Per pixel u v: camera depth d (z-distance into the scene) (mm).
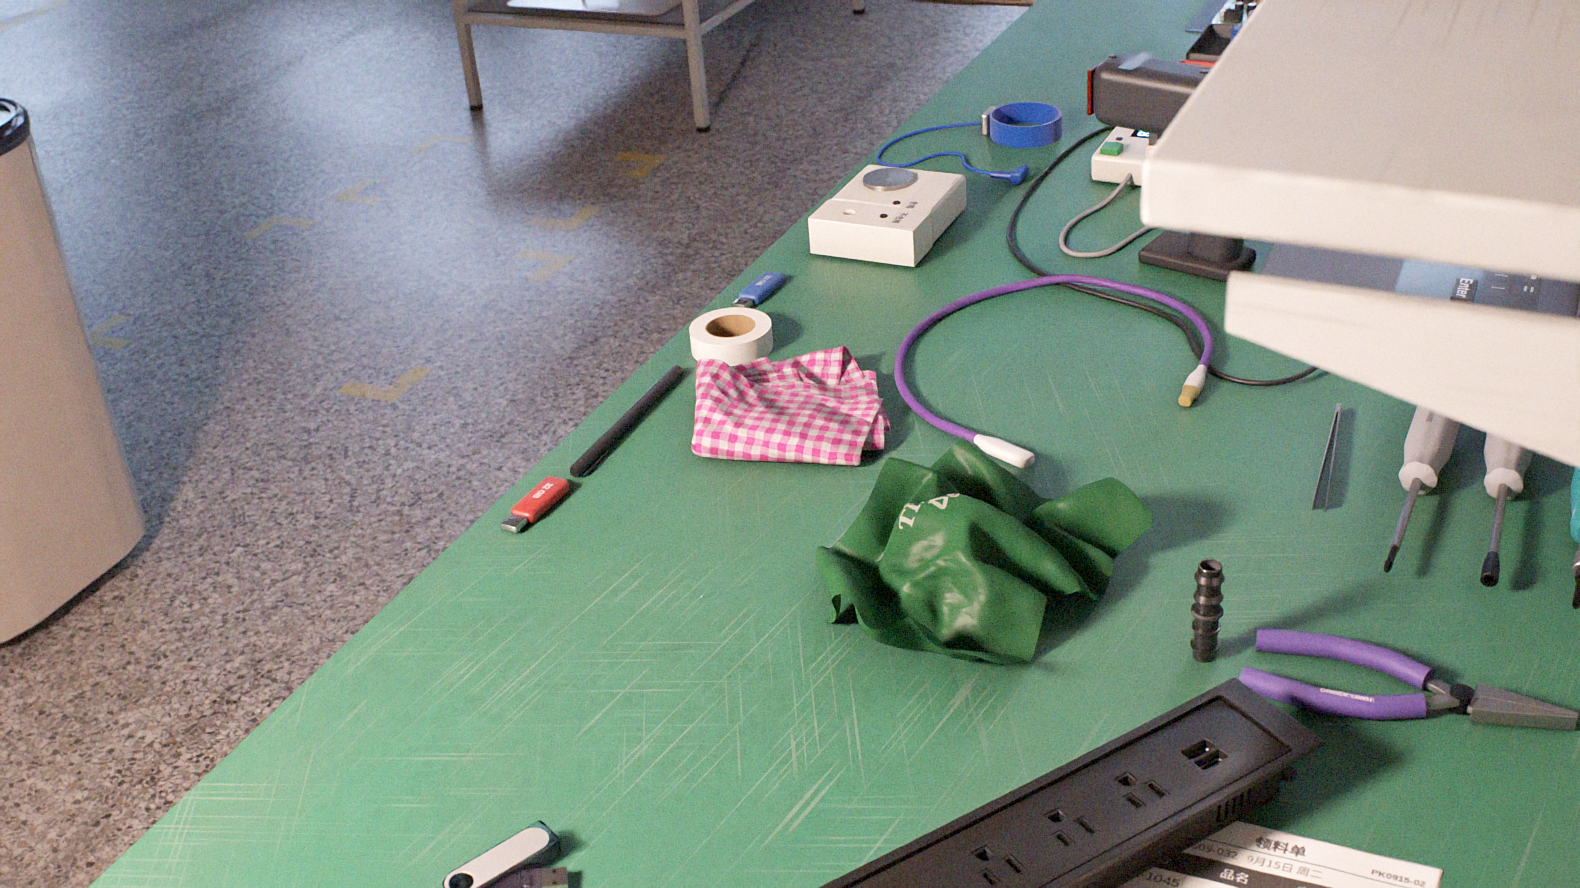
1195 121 484
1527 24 537
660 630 1005
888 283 1366
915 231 1370
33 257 2293
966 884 776
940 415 1187
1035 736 901
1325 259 1304
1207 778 820
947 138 1618
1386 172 445
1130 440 1140
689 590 1037
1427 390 434
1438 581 983
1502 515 1005
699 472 1149
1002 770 881
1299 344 444
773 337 1304
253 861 865
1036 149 1579
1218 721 854
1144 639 962
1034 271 1360
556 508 1125
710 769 900
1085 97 1683
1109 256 1377
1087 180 1510
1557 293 1231
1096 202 1468
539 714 949
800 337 1300
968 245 1415
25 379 2317
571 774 905
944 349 1267
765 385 1211
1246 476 1093
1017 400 1196
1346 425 1135
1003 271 1369
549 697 961
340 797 902
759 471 1144
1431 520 1035
